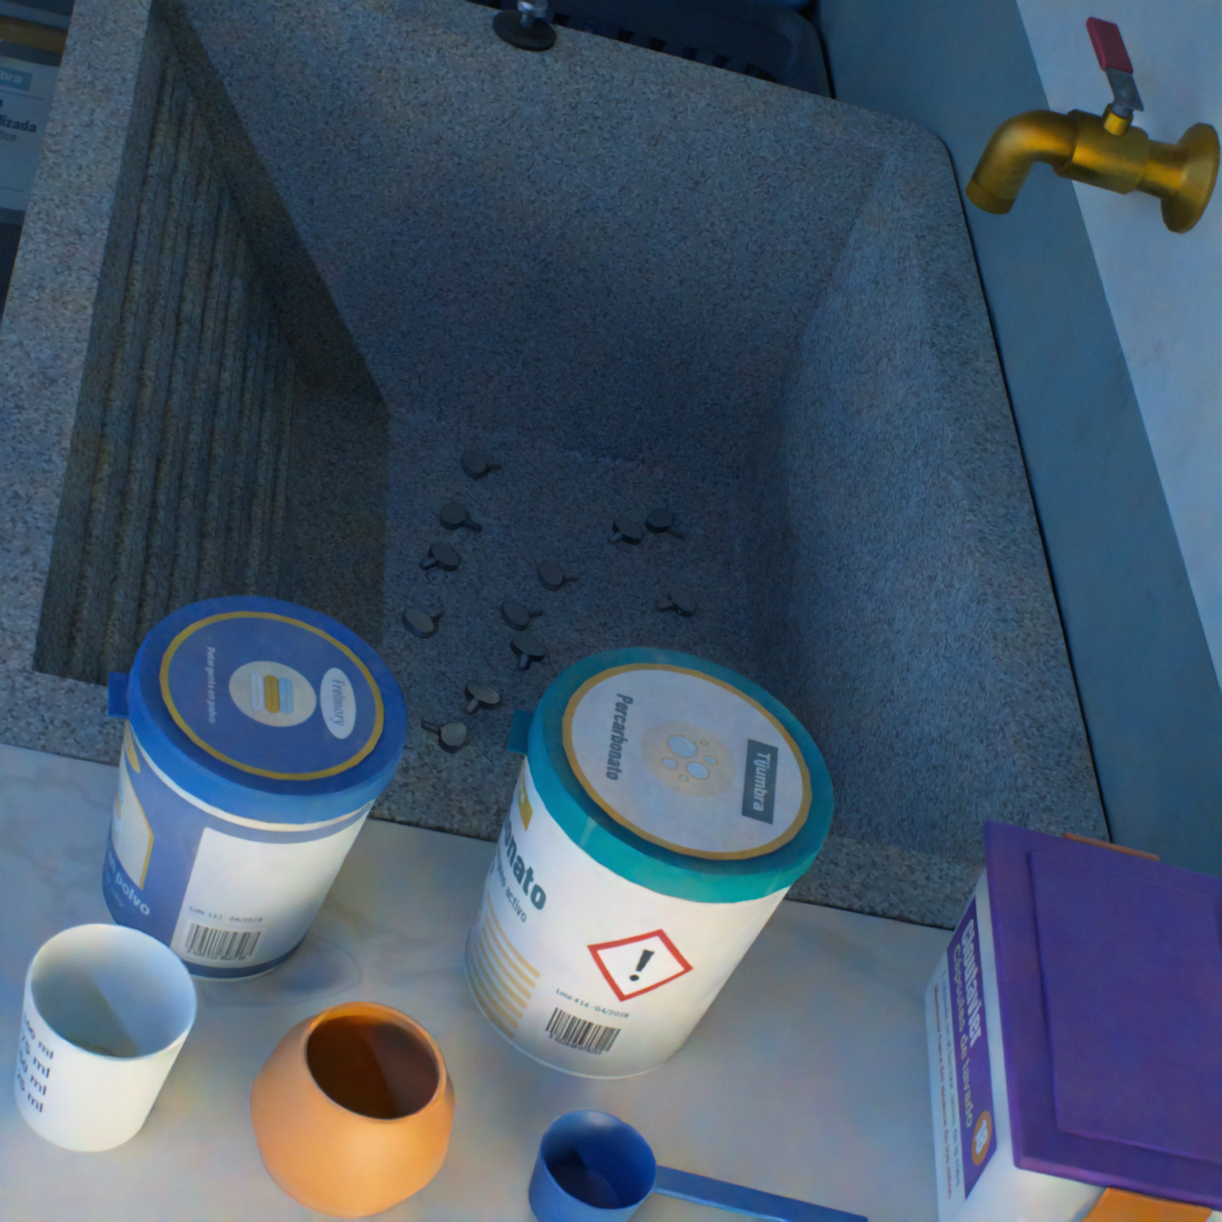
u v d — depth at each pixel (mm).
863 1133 1092
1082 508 1465
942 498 1536
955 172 1778
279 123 1733
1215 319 1349
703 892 979
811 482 1780
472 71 1712
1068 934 1070
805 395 1832
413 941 1090
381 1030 995
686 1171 1049
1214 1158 1006
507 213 1786
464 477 1866
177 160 1639
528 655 1748
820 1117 1091
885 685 1564
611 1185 1029
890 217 1731
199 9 1674
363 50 1699
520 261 1813
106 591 1348
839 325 1790
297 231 1790
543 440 1916
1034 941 1066
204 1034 1023
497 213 1786
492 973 1057
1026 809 1332
